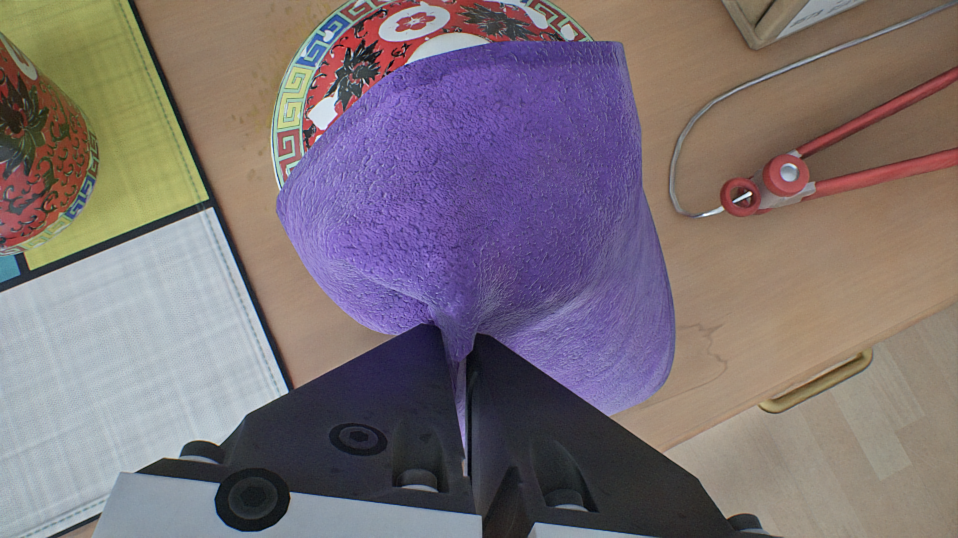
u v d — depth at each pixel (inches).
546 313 6.13
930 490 46.12
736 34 12.15
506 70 5.40
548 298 5.88
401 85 5.35
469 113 5.30
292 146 6.17
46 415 9.98
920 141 11.93
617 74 6.19
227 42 11.49
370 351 5.10
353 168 5.30
